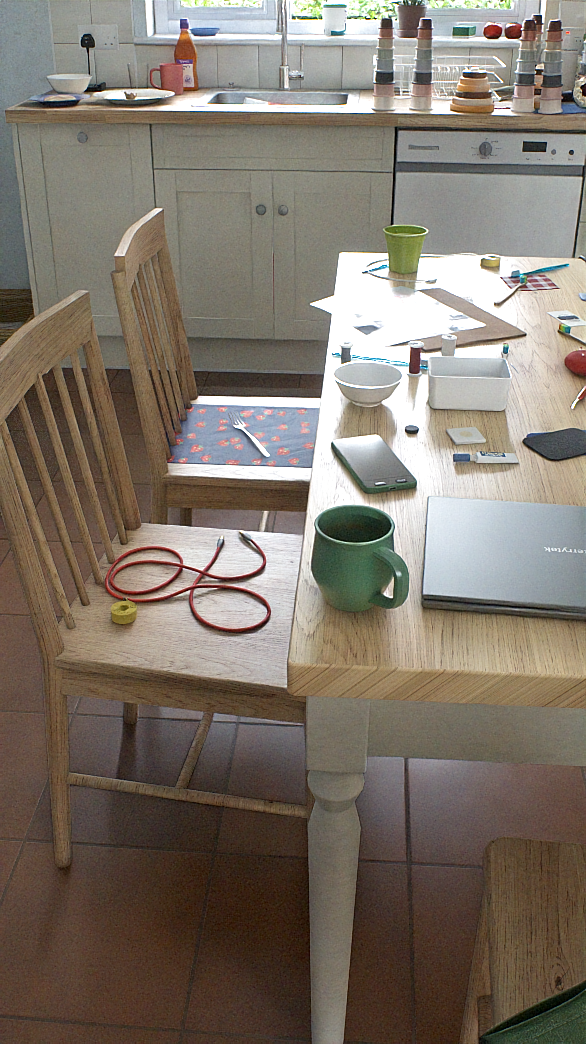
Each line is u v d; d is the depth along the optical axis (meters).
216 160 3.232
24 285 4.070
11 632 2.271
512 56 3.517
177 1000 1.474
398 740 1.057
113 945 1.557
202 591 1.604
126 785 1.574
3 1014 1.452
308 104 3.534
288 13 3.634
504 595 1.035
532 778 1.874
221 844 1.736
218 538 1.747
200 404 2.253
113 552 1.671
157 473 1.951
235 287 3.445
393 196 3.312
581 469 1.326
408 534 1.179
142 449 3.097
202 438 2.098
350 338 1.766
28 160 3.273
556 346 1.734
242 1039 1.420
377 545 0.995
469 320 1.827
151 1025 1.439
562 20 3.444
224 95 3.534
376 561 1.003
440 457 1.356
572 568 1.080
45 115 3.160
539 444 1.385
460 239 3.283
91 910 1.614
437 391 1.476
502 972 1.005
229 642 1.487
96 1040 1.418
